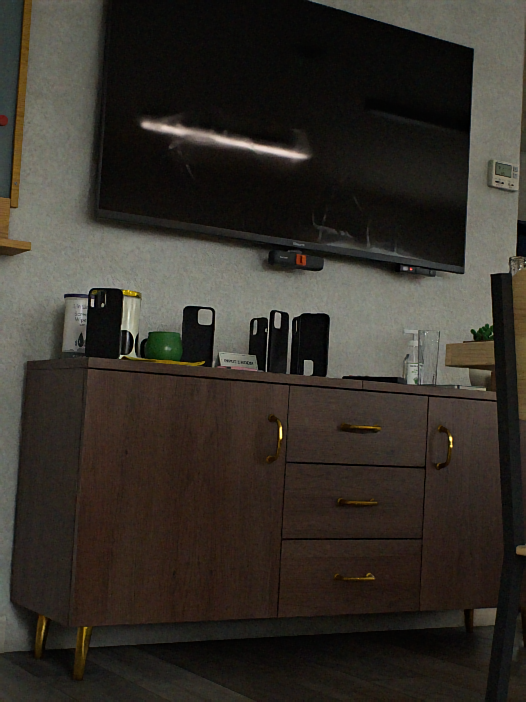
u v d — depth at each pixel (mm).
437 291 3582
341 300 3388
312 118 3244
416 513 2982
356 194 3318
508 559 1473
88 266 2968
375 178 3356
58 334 2919
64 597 2515
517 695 2647
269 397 2755
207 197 3058
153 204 2973
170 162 3002
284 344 2936
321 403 2834
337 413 2859
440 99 3495
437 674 2835
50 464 2649
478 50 3702
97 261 2981
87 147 2976
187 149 3030
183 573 2620
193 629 3098
